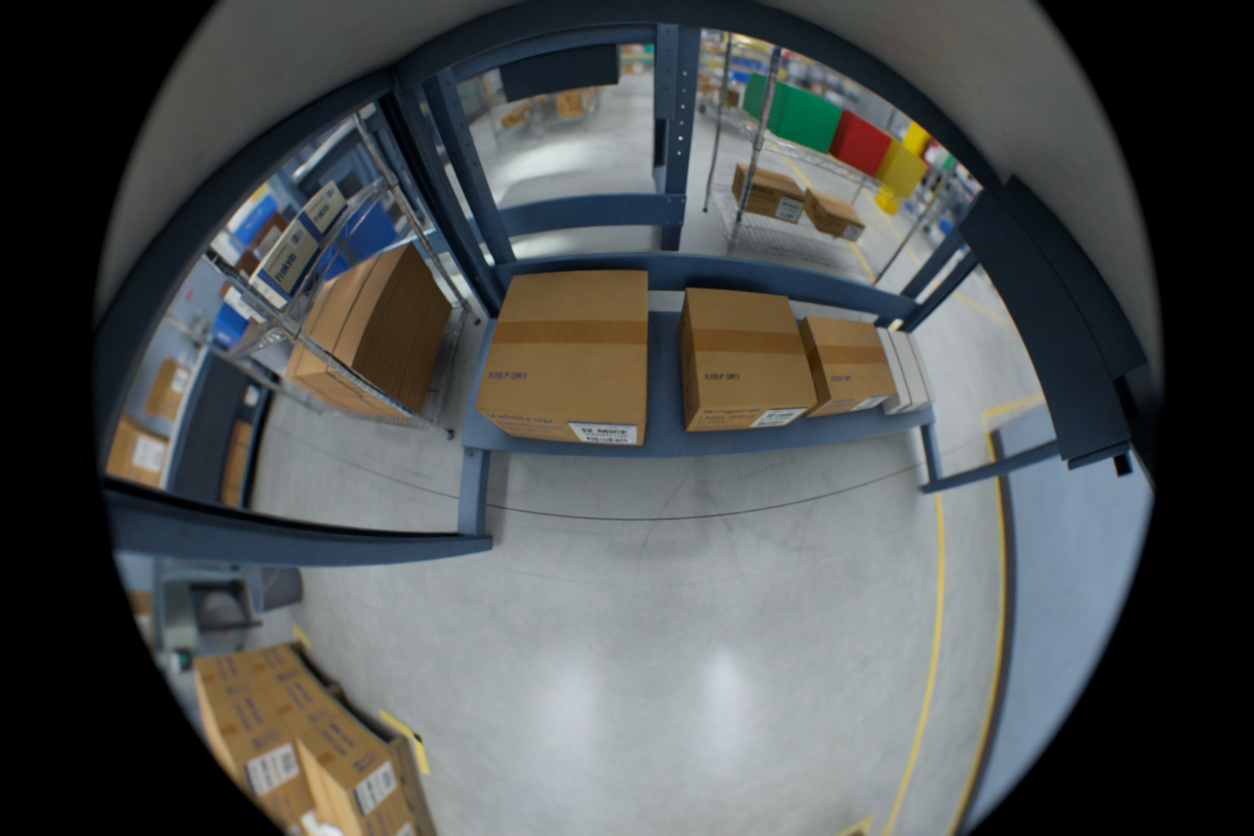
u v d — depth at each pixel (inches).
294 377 16.52
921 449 26.23
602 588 23.82
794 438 23.90
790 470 27.92
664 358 27.89
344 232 36.39
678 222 34.52
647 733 14.96
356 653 14.34
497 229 23.75
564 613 22.50
